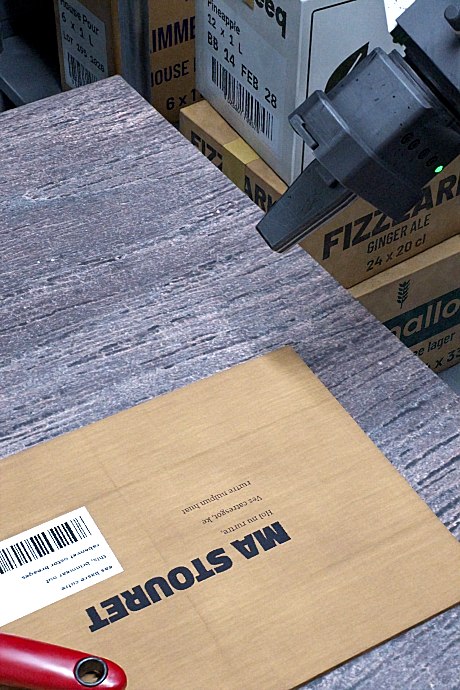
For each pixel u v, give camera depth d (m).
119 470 0.718
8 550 0.676
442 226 1.688
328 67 1.390
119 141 0.959
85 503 0.700
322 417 0.749
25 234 0.876
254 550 0.678
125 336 0.803
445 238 1.710
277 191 1.488
